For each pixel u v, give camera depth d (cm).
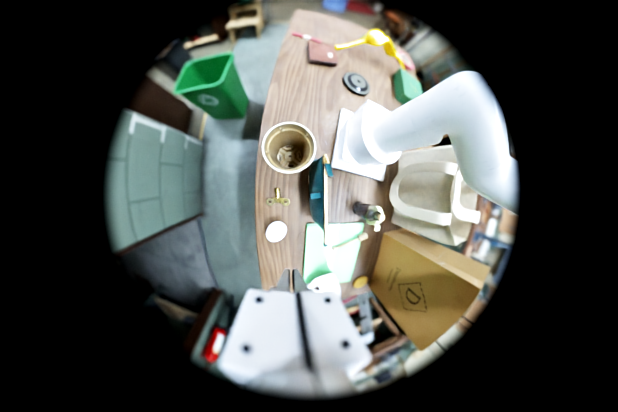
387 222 35.3
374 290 35.3
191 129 76.6
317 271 31.8
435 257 19.7
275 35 71.8
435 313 11.8
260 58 76.9
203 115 77.2
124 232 17.6
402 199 32.1
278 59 22.1
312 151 20.6
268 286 30.8
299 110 26.0
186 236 88.1
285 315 6.0
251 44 69.7
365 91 27.1
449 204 17.3
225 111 69.9
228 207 94.8
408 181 30.1
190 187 72.9
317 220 23.8
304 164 21.4
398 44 98.8
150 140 30.6
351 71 26.4
